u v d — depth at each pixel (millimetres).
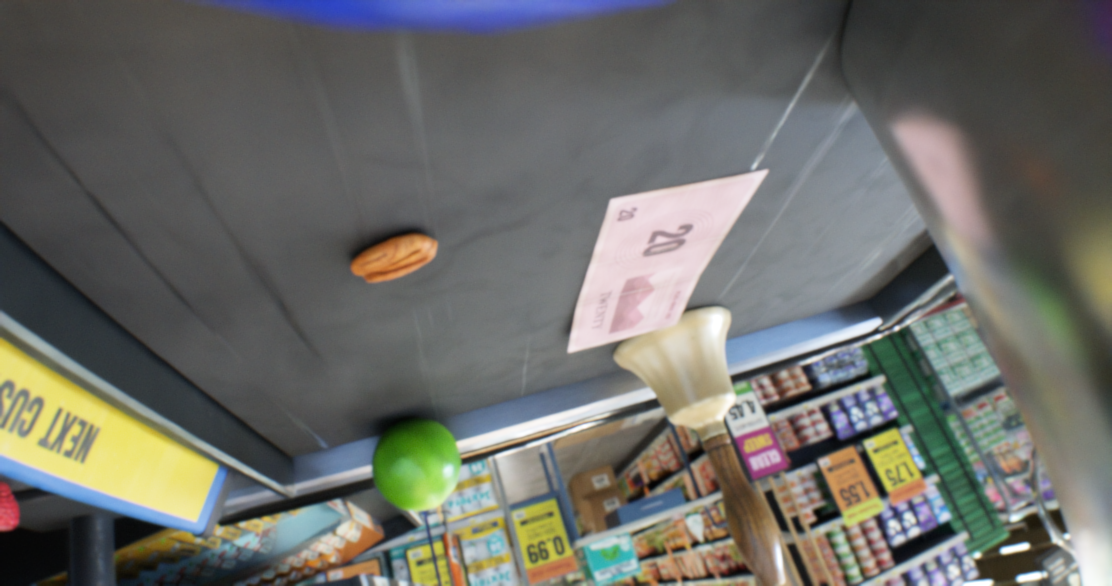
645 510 3437
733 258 310
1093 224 103
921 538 3730
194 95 130
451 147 172
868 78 171
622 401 428
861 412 3972
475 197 196
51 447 176
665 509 3447
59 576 447
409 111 155
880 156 261
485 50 146
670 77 175
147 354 215
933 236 170
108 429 205
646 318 335
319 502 401
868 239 351
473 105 160
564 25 146
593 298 298
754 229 286
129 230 159
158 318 200
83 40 110
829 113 217
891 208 320
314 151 157
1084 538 118
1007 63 119
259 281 200
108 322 191
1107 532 106
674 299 327
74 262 162
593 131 185
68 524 351
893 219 335
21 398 162
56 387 176
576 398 421
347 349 265
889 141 173
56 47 109
